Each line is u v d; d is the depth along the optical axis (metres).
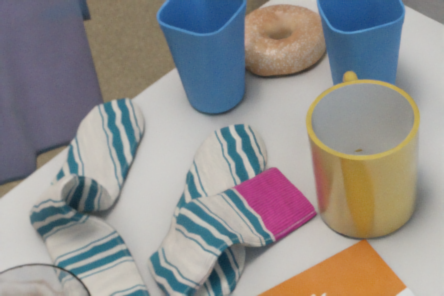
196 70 0.866
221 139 0.877
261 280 0.788
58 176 0.851
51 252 0.800
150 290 0.782
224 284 0.776
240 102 0.920
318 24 0.951
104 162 0.861
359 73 0.865
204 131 0.896
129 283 0.776
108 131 0.886
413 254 0.804
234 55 0.871
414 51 0.963
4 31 1.129
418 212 0.832
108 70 2.065
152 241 0.814
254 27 0.952
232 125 0.889
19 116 1.180
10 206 0.840
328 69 0.948
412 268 0.795
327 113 0.804
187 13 0.889
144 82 2.038
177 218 0.790
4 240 0.815
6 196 0.847
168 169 0.867
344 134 0.831
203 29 0.907
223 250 0.761
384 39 0.845
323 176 0.777
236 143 0.874
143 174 0.863
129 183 0.856
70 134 1.249
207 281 0.777
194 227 0.776
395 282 0.781
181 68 0.873
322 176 0.778
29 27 1.147
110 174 0.852
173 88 0.934
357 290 0.776
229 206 0.812
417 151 0.783
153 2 2.212
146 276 0.791
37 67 1.181
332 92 0.795
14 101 1.167
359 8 0.891
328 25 0.834
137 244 0.812
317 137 0.802
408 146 0.759
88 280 0.777
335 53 0.855
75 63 1.208
